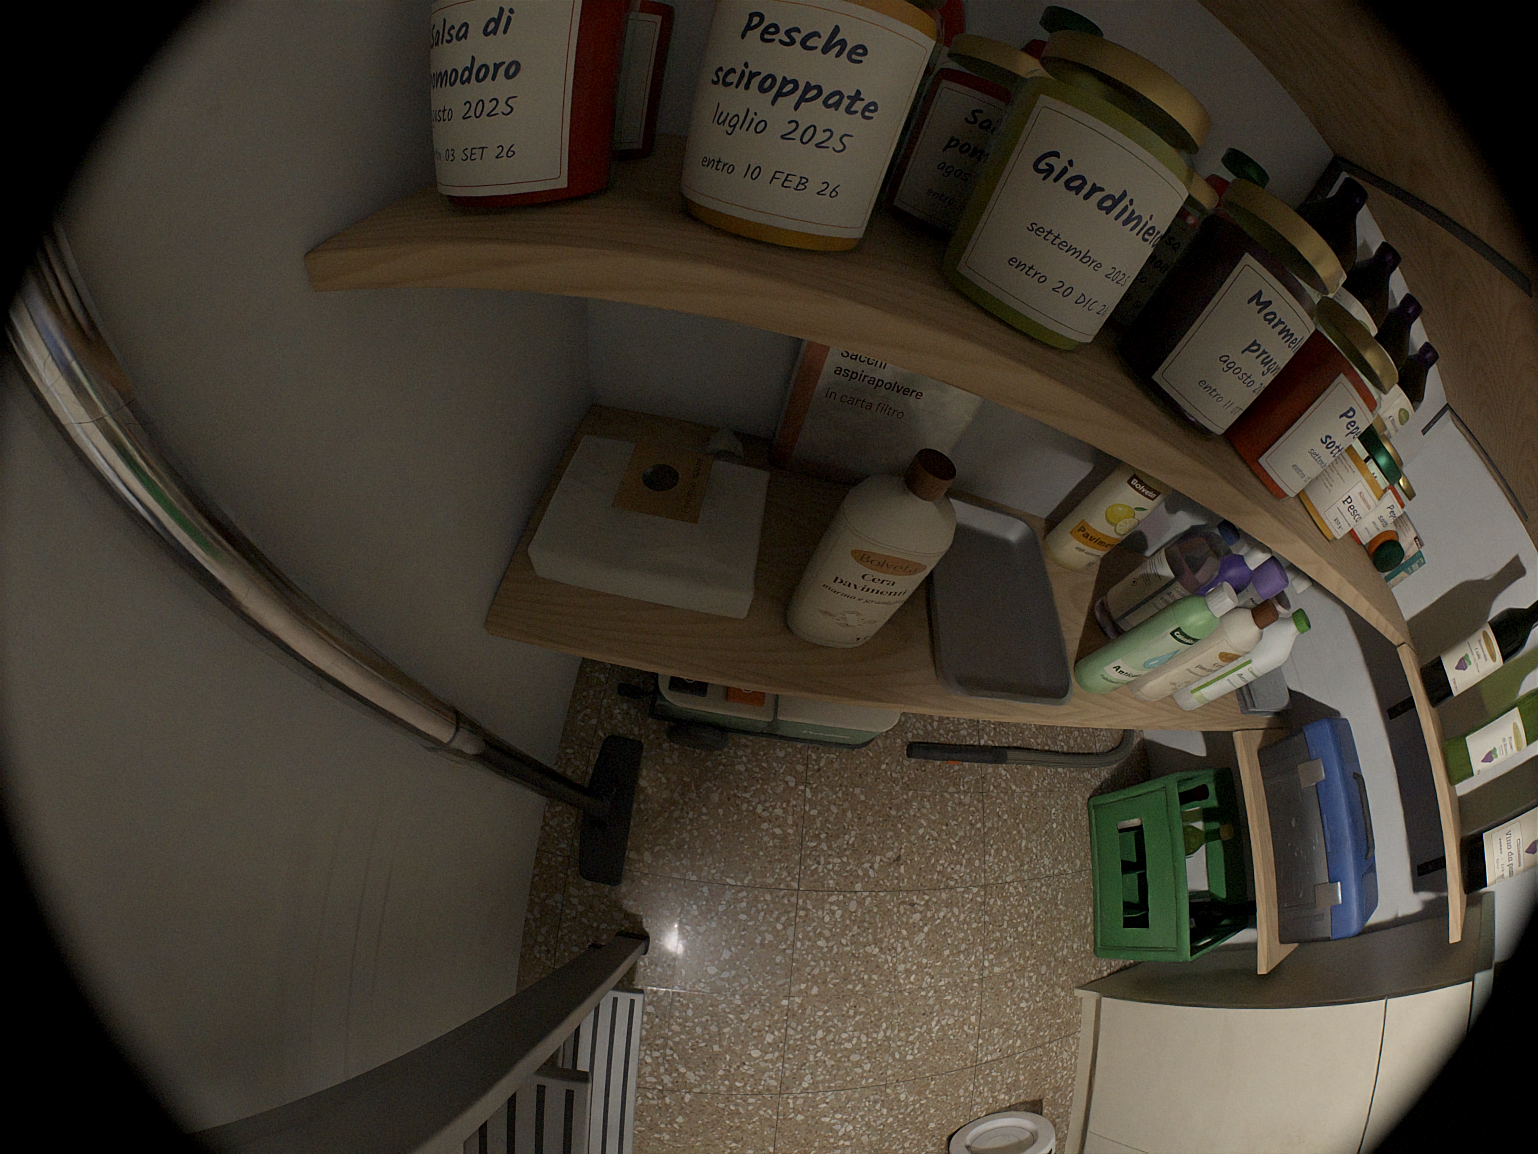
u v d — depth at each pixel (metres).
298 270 0.104
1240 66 0.122
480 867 0.411
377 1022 0.167
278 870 0.124
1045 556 0.649
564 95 0.101
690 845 0.709
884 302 0.145
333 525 0.179
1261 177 0.166
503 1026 0.196
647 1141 0.386
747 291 0.138
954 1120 0.472
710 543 0.451
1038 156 0.111
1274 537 0.195
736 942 0.634
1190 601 0.384
